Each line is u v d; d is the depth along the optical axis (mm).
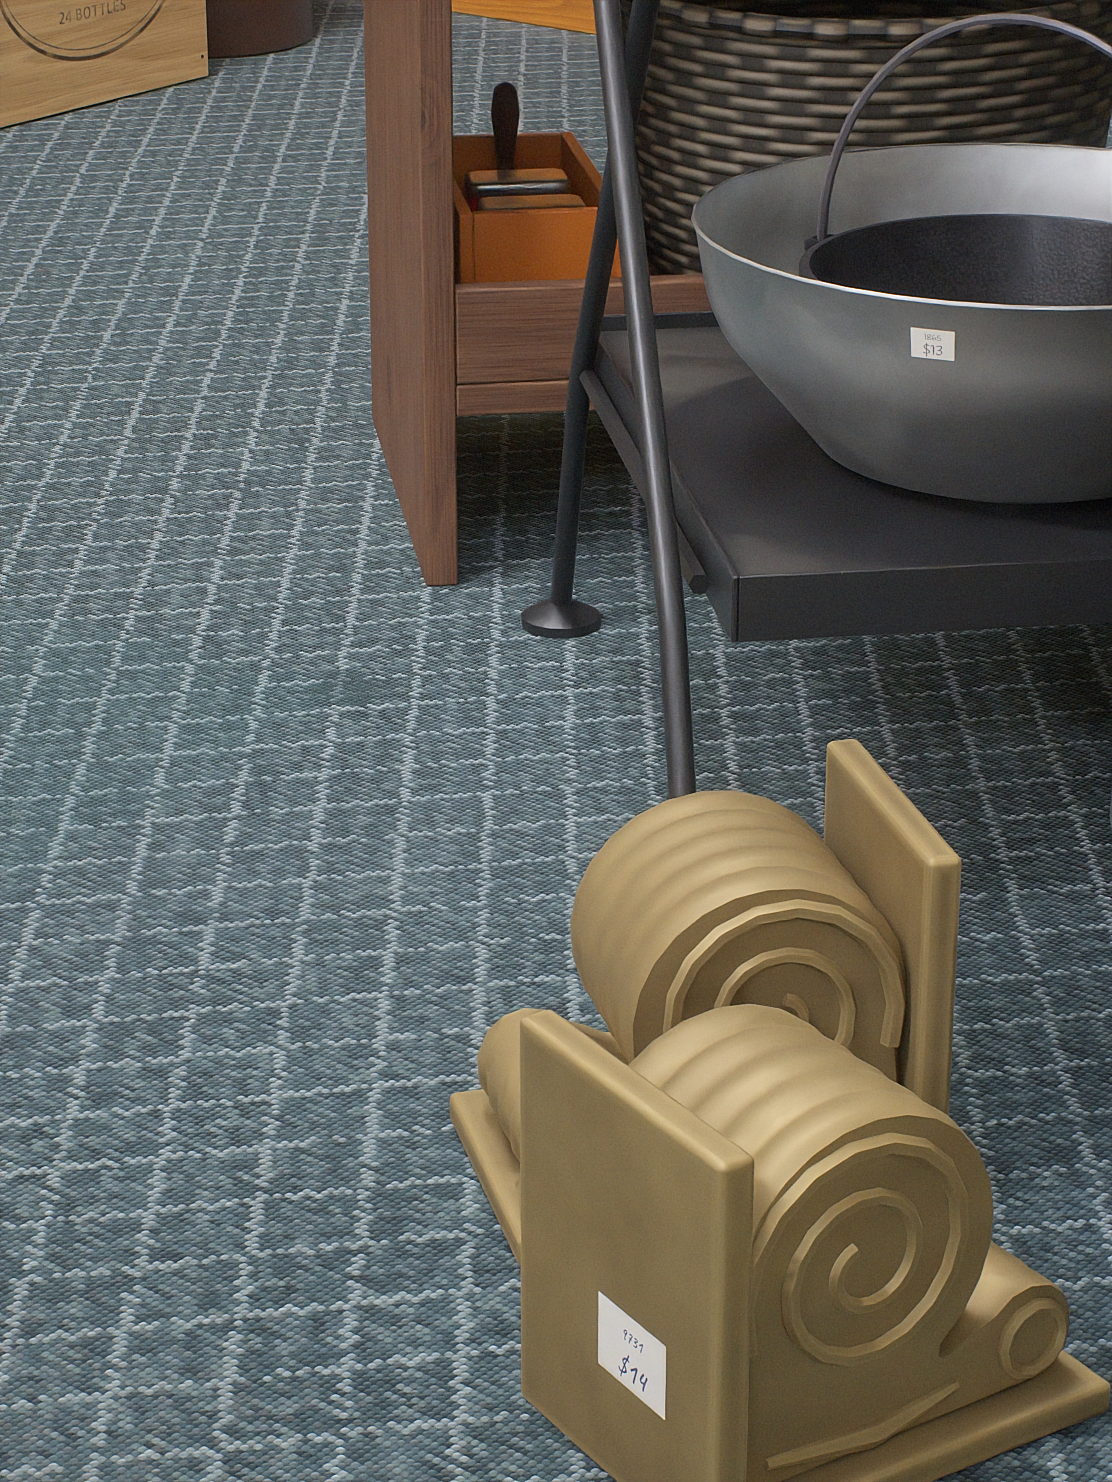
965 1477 1162
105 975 1510
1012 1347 1177
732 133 1963
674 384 1718
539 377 1928
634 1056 1276
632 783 1706
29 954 1529
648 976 1264
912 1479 1150
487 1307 1260
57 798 1688
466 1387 1212
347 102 3155
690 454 1614
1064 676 1840
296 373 2358
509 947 1536
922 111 1936
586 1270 1142
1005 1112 1397
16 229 2722
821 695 1814
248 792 1695
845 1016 1289
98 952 1531
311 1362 1227
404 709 1795
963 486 1519
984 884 1598
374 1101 1404
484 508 2095
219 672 1844
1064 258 1662
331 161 2939
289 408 2283
